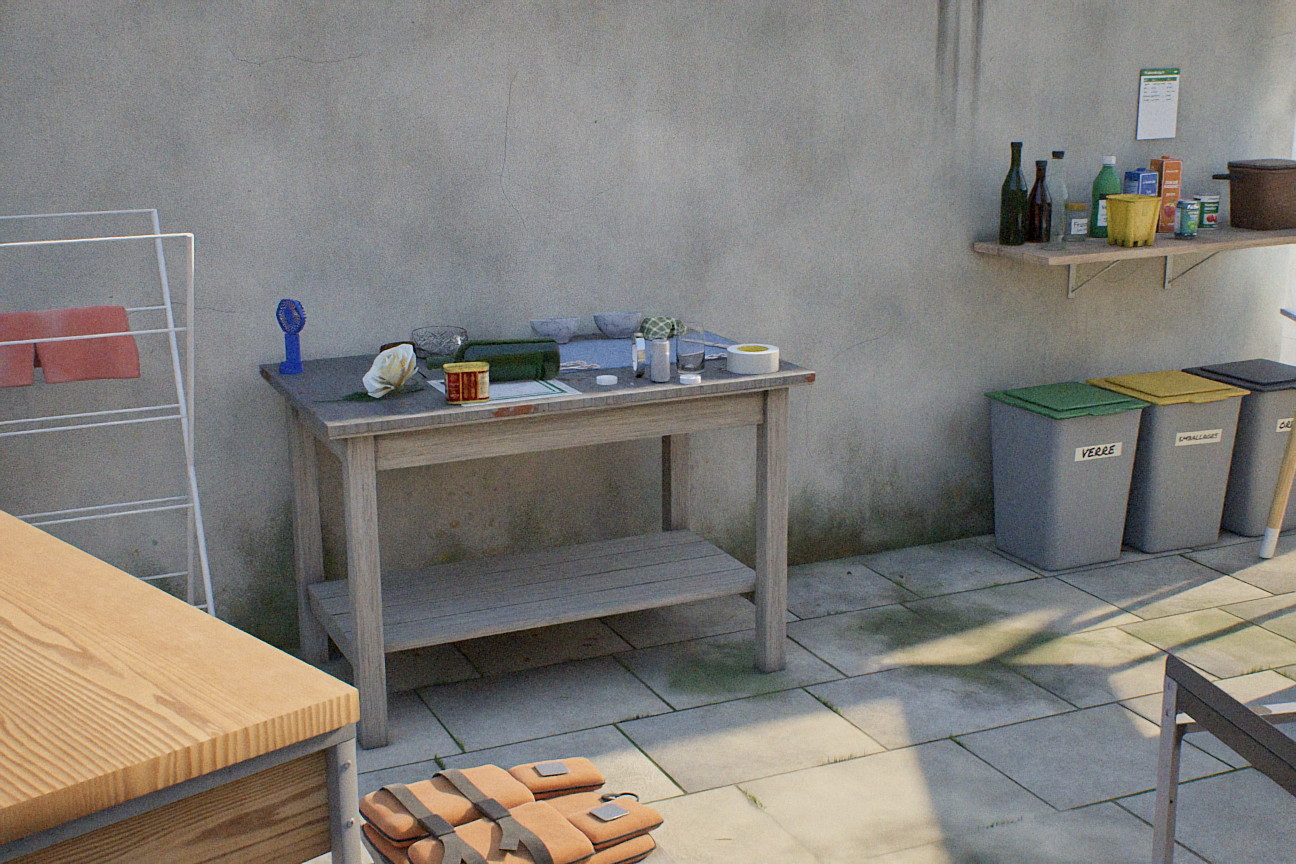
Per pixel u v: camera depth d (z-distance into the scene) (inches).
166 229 160.29
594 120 175.76
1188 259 213.20
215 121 159.93
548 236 176.55
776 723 155.65
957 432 204.39
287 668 68.54
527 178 174.13
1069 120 200.81
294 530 168.23
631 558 174.93
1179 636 176.09
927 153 193.63
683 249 183.43
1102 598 187.53
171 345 152.37
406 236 170.17
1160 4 202.45
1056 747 150.32
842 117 187.94
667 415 156.74
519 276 176.21
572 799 99.62
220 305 164.01
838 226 190.91
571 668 168.90
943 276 198.39
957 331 201.01
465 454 149.18
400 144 167.79
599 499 186.08
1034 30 195.88
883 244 193.94
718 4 178.64
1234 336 219.31
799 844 133.37
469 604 162.00
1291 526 210.44
